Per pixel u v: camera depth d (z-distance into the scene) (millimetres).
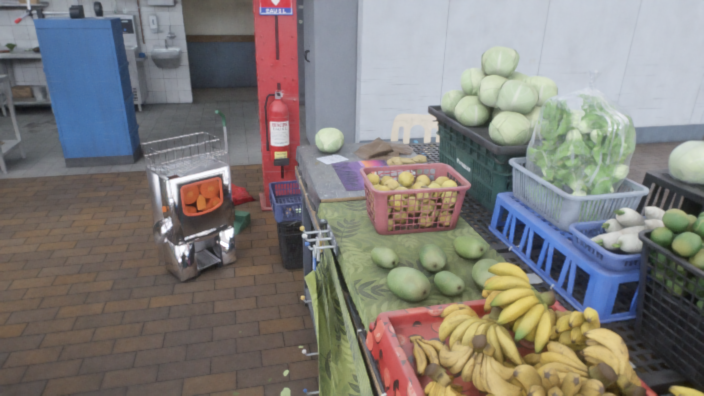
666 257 1027
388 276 1291
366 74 5039
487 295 1147
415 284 1225
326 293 1606
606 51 5554
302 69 7757
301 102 7968
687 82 5966
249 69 9254
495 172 1723
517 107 1713
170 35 7467
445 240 1601
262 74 3686
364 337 1274
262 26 3555
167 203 2871
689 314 994
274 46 3628
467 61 5229
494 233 1646
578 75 5594
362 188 1971
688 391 767
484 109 1928
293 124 3889
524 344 1129
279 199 3385
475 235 1638
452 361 915
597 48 5514
